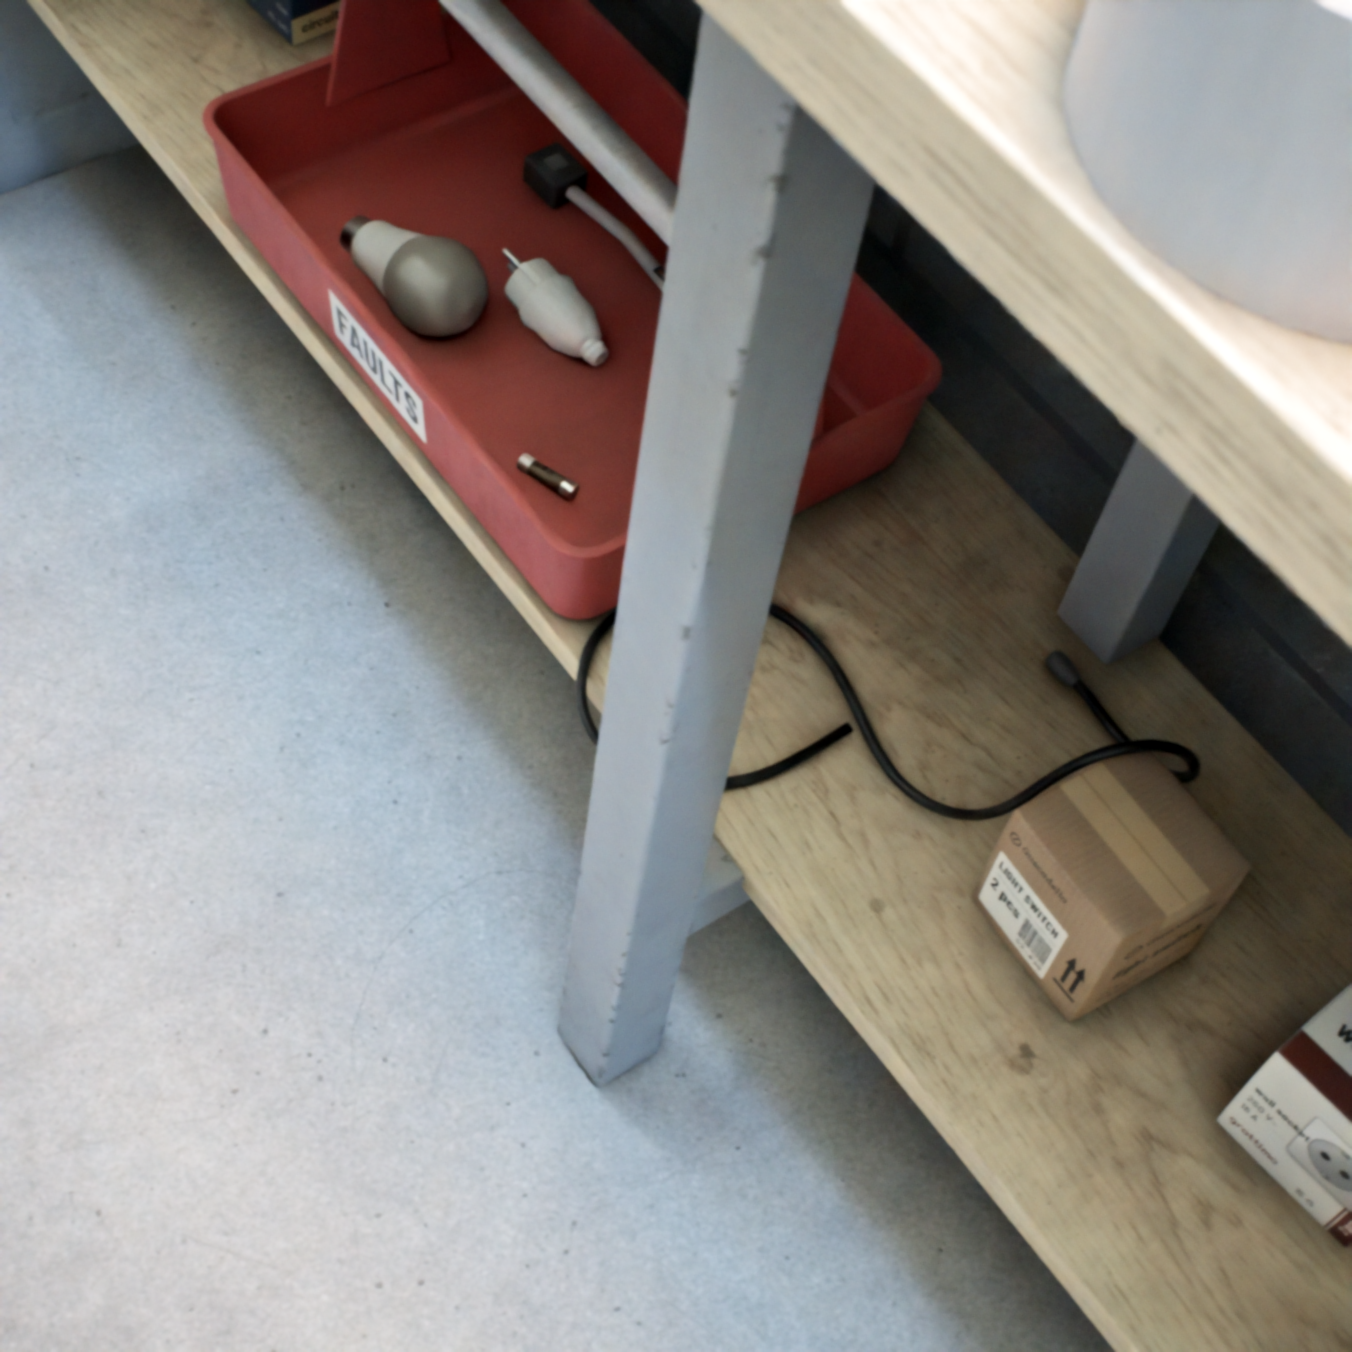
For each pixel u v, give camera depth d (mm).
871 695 1174
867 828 1127
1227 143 425
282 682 1373
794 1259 1200
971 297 1275
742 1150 1232
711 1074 1256
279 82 1276
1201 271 450
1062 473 1283
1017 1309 1199
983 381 1306
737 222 656
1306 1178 1019
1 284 1531
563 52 1383
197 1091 1216
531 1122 1228
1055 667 1188
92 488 1441
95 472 1448
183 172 1335
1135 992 1091
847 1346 1177
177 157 1342
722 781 975
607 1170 1217
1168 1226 1024
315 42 1413
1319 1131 989
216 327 1531
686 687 869
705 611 824
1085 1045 1072
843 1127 1247
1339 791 1206
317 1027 1246
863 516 1243
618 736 942
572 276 1314
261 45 1406
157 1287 1154
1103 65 452
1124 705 1189
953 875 1117
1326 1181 1007
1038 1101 1052
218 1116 1210
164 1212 1176
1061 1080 1060
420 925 1289
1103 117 456
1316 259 432
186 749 1338
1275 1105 1006
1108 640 1189
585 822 1340
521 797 1345
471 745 1362
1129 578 1146
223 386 1502
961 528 1246
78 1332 1136
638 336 1293
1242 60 411
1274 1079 996
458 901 1300
